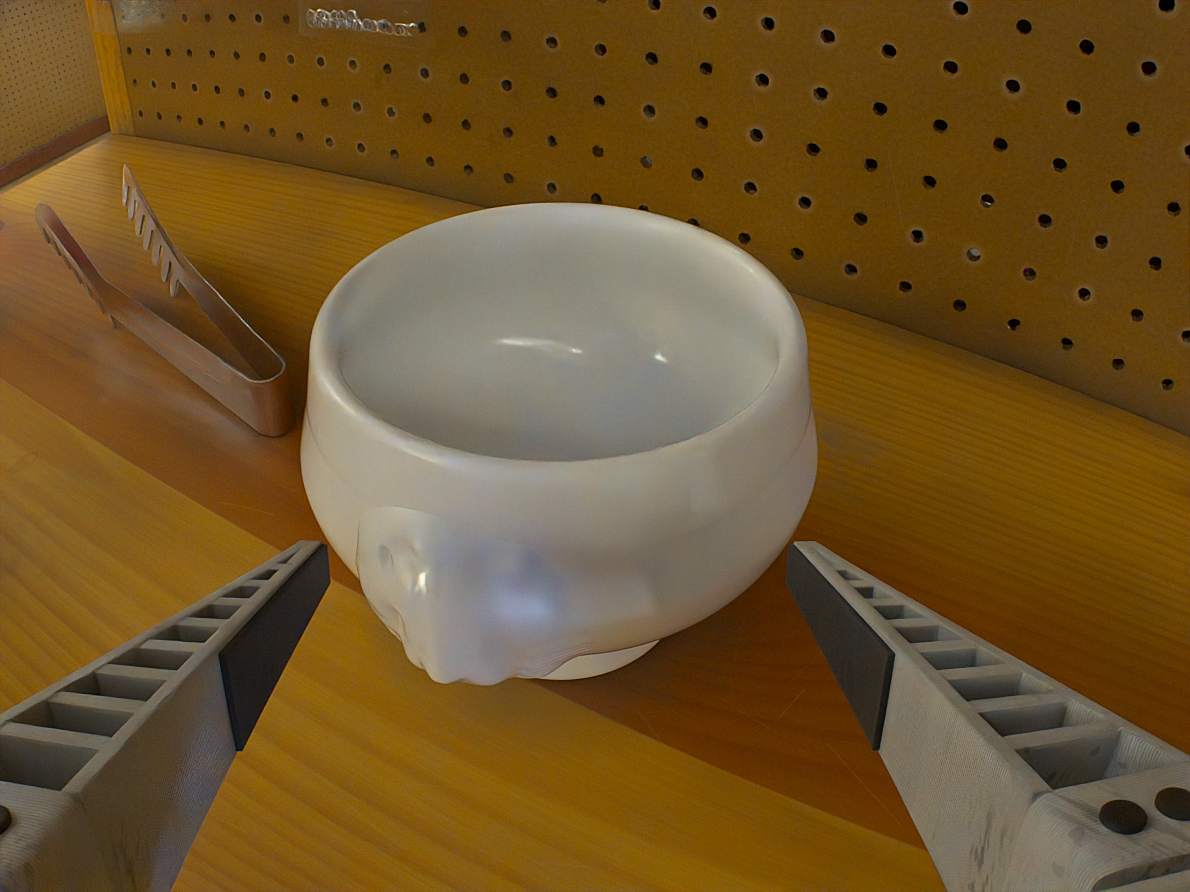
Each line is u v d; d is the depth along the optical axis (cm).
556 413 26.5
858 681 10.8
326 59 43.7
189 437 30.4
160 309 37.1
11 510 27.1
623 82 36.8
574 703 22.8
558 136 40.2
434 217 43.7
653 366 26.4
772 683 23.4
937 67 29.7
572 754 21.7
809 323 37.0
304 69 44.8
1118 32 25.0
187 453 29.7
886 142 32.7
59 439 30.1
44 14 238.1
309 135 47.8
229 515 27.5
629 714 22.6
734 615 25.2
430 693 22.9
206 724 8.9
